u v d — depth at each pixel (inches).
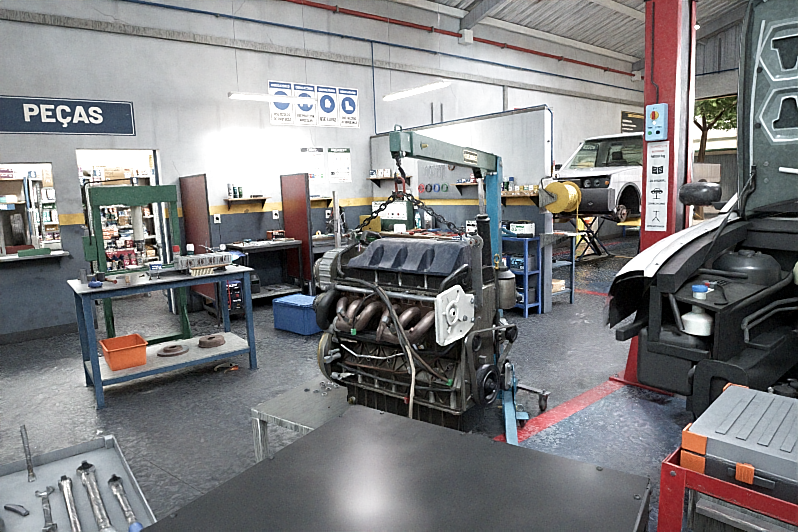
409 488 30.62
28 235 317.96
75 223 224.34
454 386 71.22
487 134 244.55
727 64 486.47
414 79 336.24
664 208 138.11
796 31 82.50
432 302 69.52
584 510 27.78
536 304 228.72
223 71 258.57
